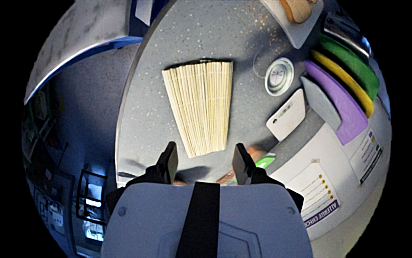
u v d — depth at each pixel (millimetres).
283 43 157
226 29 130
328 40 98
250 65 187
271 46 162
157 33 110
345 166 203
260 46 160
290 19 100
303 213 298
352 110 91
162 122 224
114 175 1351
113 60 639
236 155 119
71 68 410
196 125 247
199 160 369
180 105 200
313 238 186
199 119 238
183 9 92
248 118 295
